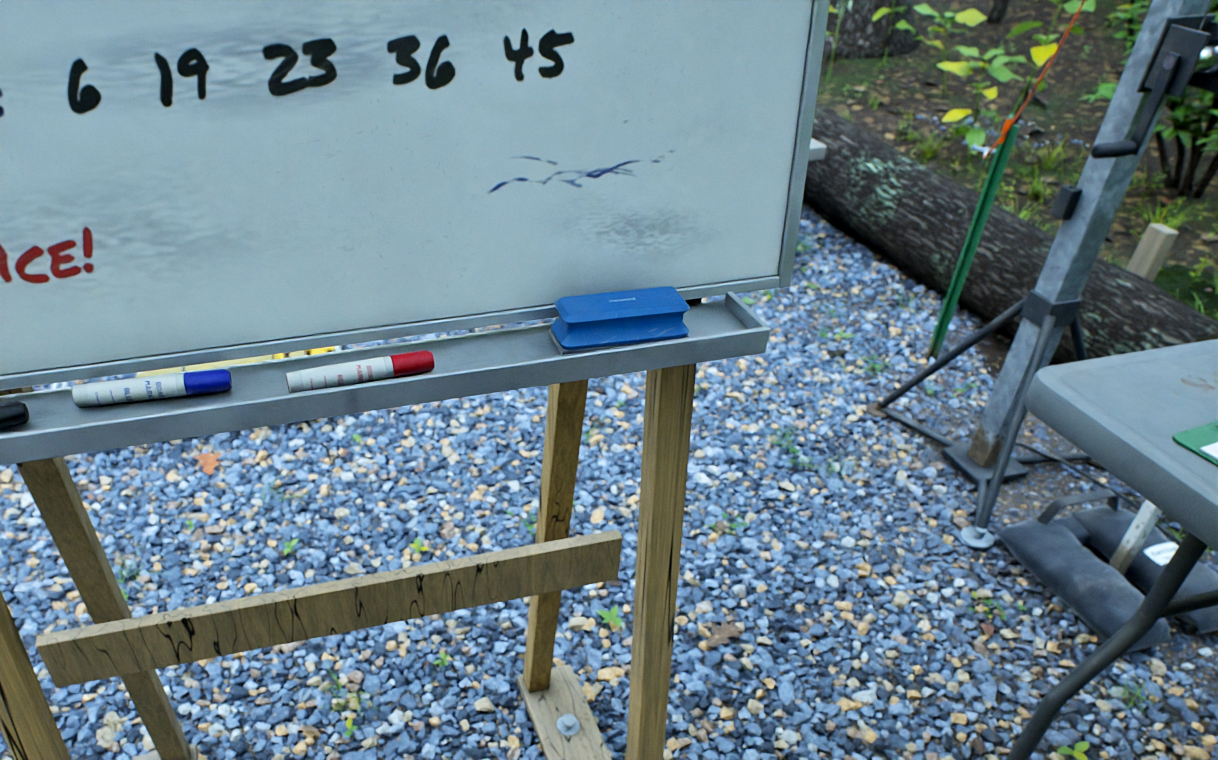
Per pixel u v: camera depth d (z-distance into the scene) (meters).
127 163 0.683
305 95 0.691
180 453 2.268
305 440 2.310
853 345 2.659
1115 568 1.837
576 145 0.762
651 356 0.794
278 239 0.739
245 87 0.678
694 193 0.811
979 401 2.425
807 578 1.900
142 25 0.641
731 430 2.334
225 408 0.718
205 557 1.961
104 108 0.661
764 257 0.862
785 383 2.501
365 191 0.738
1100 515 1.937
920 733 1.591
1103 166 1.718
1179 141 3.568
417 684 1.682
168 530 2.040
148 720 1.400
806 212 3.463
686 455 0.977
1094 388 1.071
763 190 0.826
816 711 1.638
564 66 0.728
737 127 0.790
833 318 2.785
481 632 1.789
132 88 0.659
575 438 1.200
